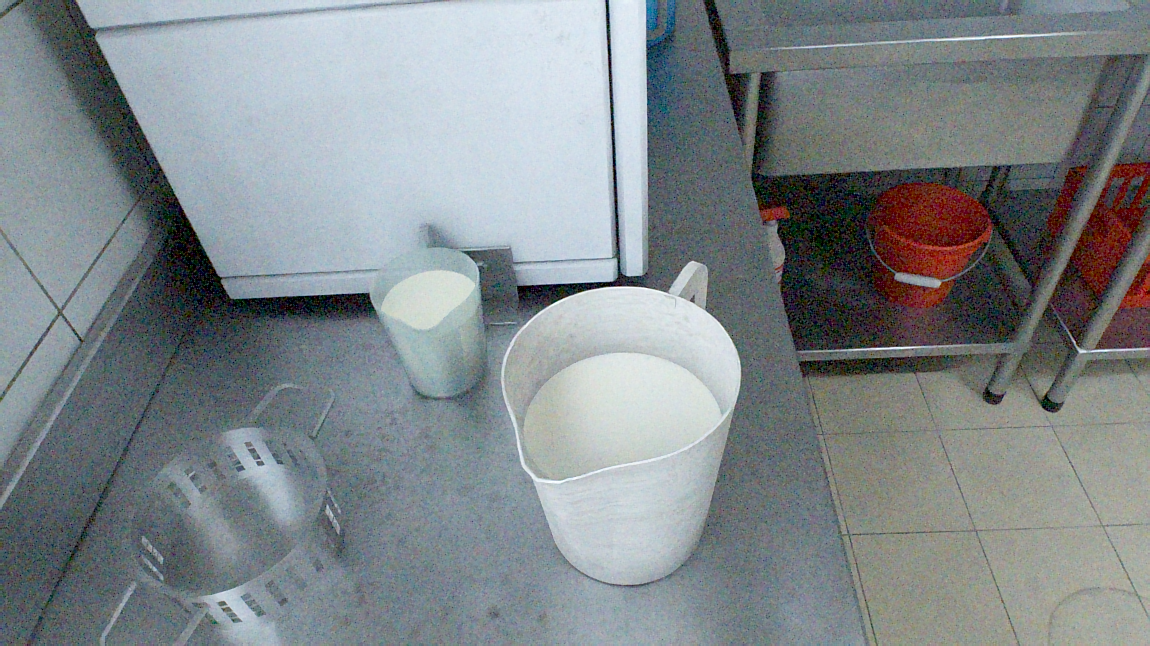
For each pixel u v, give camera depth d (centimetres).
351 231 71.6
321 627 54.6
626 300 52.7
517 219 70.3
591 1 56.1
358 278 75.8
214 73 60.5
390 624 54.3
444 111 62.7
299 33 58.1
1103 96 180.0
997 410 170.5
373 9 57.1
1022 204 189.6
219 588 50.5
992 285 170.2
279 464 63.7
